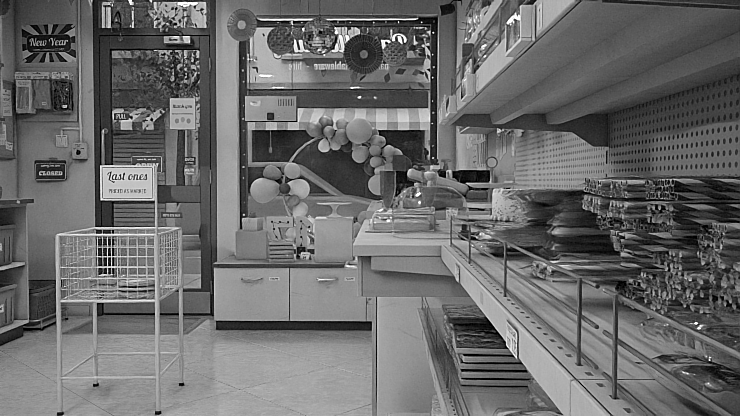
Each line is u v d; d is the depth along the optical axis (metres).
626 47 0.648
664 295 0.629
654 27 0.579
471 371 1.515
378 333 2.639
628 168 1.322
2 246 4.221
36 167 5.069
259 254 4.833
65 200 5.119
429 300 2.631
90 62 5.079
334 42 4.688
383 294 1.499
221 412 2.989
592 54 0.743
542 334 0.599
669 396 0.425
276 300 4.596
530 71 0.894
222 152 5.087
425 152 4.287
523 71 0.894
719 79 0.959
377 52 4.919
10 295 4.302
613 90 1.020
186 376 3.542
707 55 0.727
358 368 3.700
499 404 1.395
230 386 3.370
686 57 0.773
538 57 0.794
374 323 2.638
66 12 5.068
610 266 0.717
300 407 3.057
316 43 4.629
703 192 0.540
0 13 4.386
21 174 5.117
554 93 0.945
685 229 0.608
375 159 4.935
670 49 0.745
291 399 3.169
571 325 0.637
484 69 0.851
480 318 1.756
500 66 0.736
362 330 4.651
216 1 5.047
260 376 3.544
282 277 4.590
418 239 1.599
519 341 0.631
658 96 1.149
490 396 1.447
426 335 2.024
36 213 5.126
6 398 3.176
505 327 0.703
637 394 0.429
